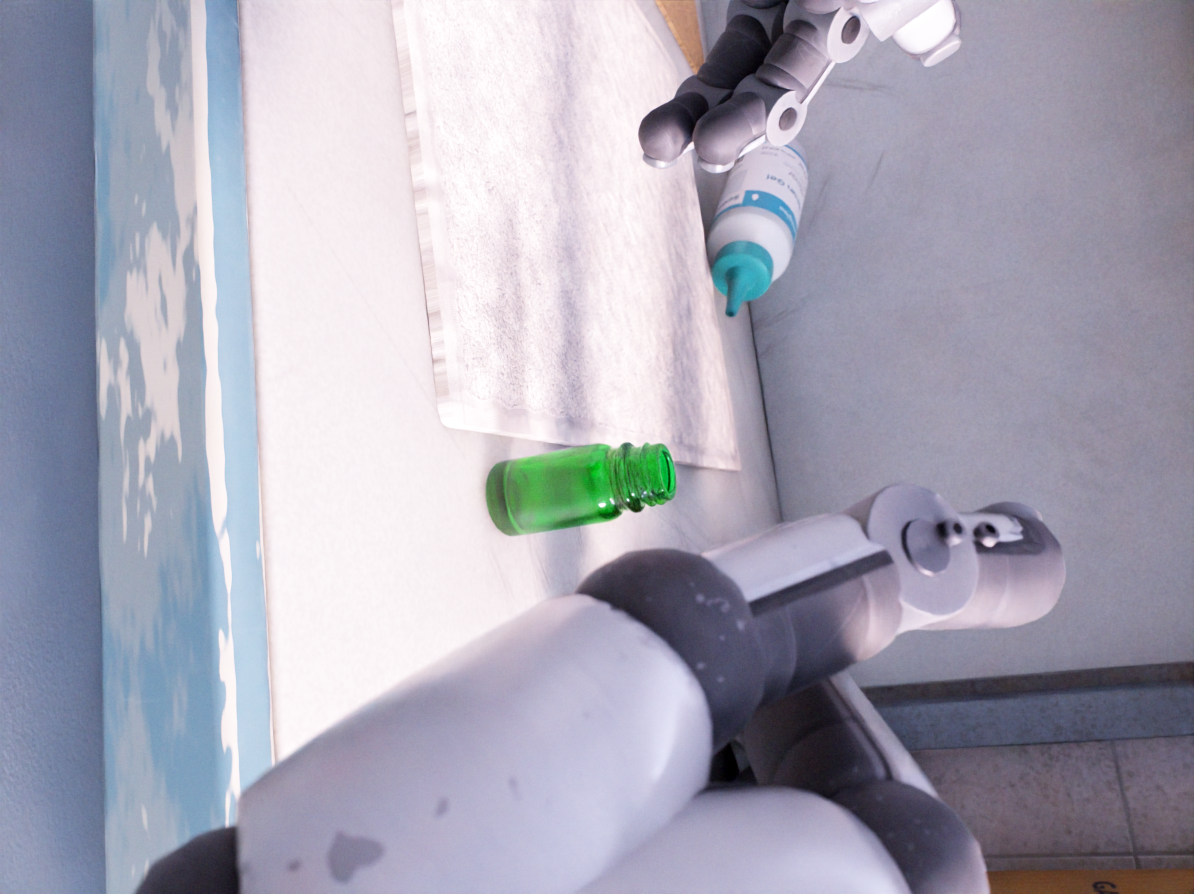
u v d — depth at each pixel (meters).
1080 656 0.564
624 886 0.053
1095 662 0.560
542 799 0.054
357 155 0.211
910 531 0.086
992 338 0.607
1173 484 0.556
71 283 0.188
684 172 0.530
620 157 0.407
